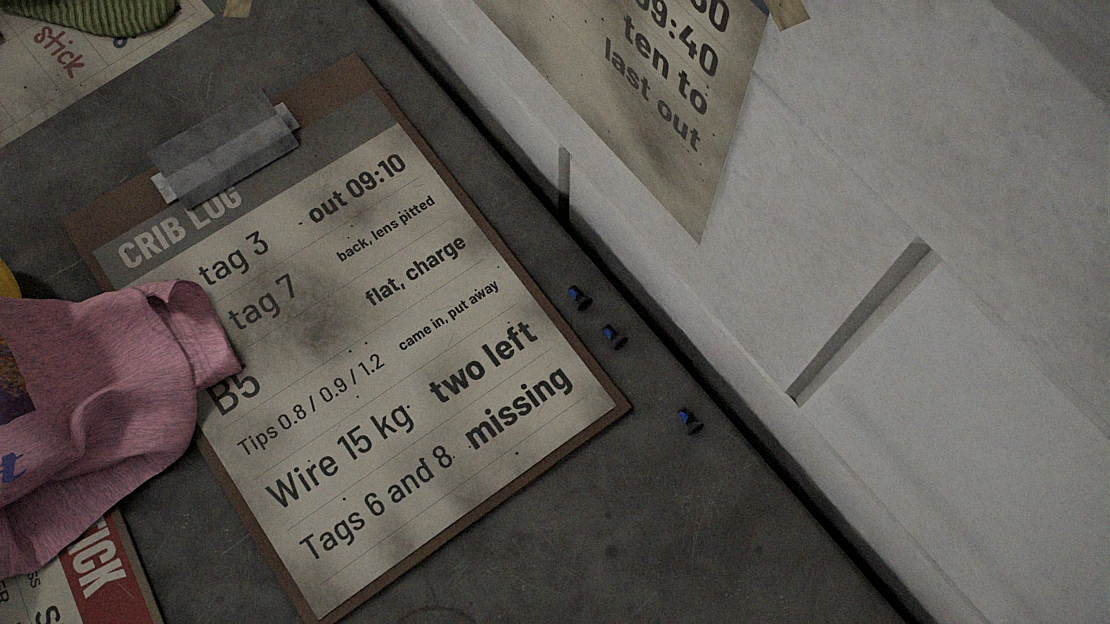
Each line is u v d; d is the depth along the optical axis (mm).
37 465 510
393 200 605
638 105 432
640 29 386
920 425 403
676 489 547
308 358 567
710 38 345
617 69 427
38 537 528
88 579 523
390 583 524
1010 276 292
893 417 419
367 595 521
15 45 646
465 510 536
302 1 663
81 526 530
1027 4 150
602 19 409
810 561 534
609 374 571
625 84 429
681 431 559
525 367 567
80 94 633
